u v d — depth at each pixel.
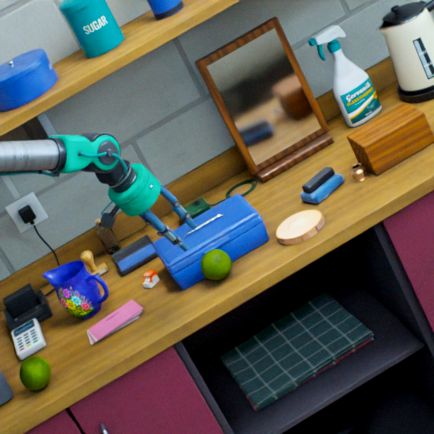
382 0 3.077
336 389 2.781
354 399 3.366
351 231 2.564
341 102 2.968
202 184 3.074
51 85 2.692
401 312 2.841
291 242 2.596
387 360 2.787
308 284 3.267
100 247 3.049
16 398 2.572
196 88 3.009
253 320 3.240
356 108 2.973
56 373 2.587
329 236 2.554
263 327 3.183
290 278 3.244
